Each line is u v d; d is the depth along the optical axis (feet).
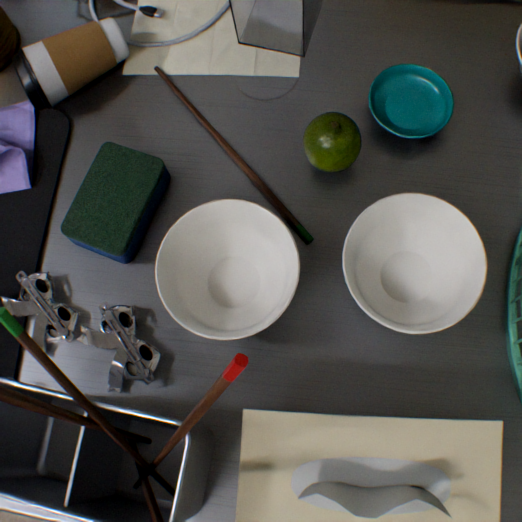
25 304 1.708
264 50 1.952
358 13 1.976
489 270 1.702
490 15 1.947
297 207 1.793
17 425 1.475
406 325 1.555
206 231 1.686
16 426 1.470
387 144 1.832
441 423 1.391
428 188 1.784
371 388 1.633
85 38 1.810
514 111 1.839
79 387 1.684
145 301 1.742
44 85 1.790
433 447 1.377
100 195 1.731
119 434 1.335
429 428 1.390
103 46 1.832
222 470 1.597
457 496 1.340
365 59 1.922
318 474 1.376
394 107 1.848
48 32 2.044
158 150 1.876
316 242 1.759
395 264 1.695
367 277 1.661
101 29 1.828
